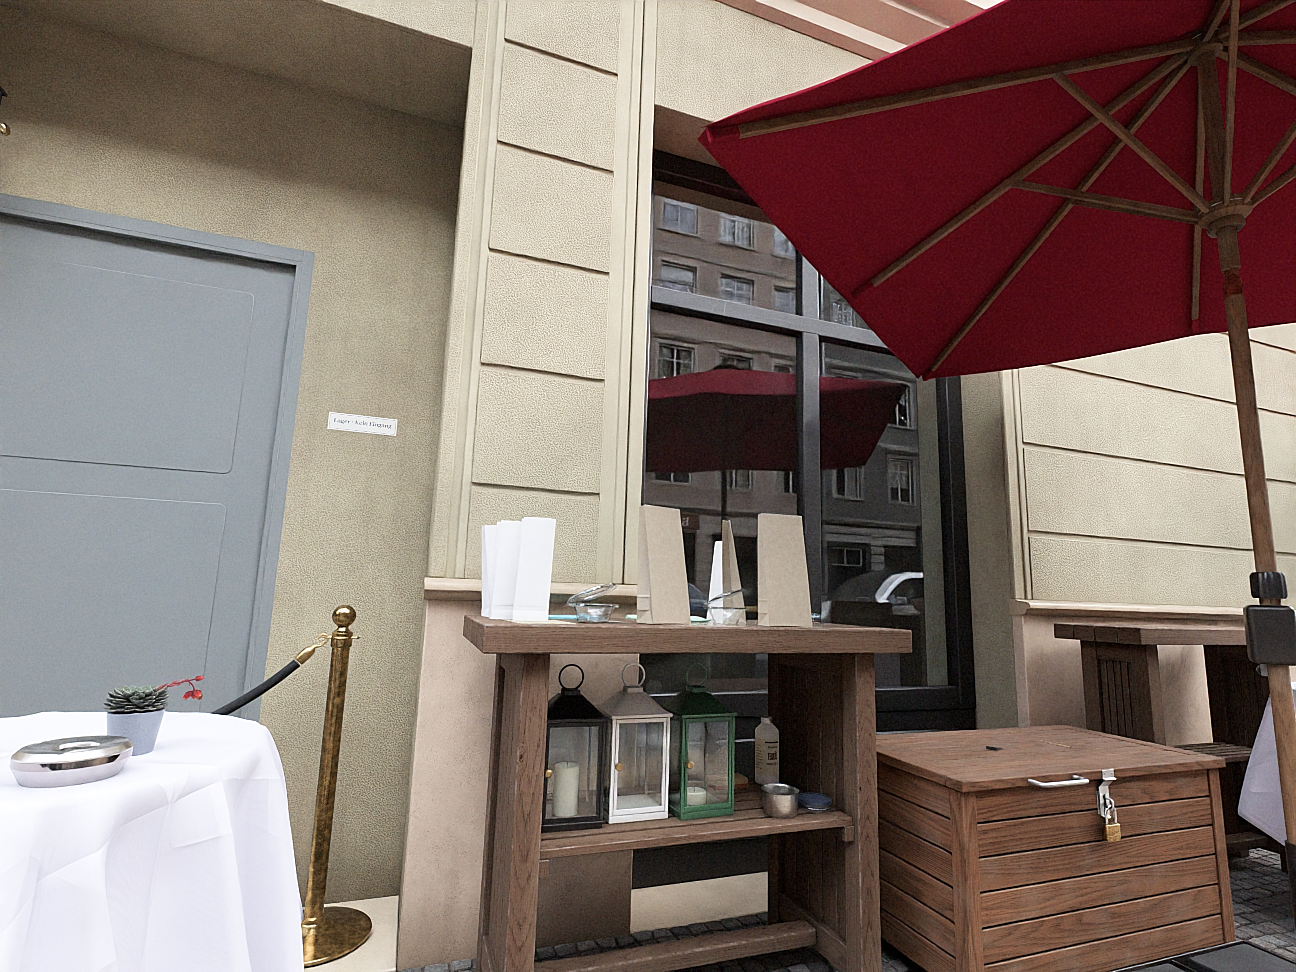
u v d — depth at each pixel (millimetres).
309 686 2066
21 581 1869
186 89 2179
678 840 1451
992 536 2761
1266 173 1488
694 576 4074
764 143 1500
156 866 801
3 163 1972
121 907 775
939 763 1748
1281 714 1386
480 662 1850
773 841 1936
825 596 4326
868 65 1184
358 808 2068
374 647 2147
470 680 1834
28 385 1937
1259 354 3481
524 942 1289
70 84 2062
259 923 950
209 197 2158
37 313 1969
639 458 2140
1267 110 1750
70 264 2016
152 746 933
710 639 1475
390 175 2380
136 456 2008
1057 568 2737
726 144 1463
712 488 4204
